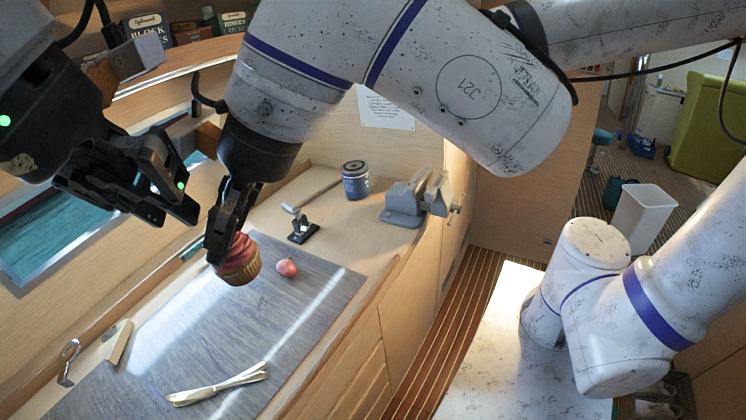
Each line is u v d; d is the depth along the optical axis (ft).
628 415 2.385
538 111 0.504
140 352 1.609
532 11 0.715
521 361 1.705
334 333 1.764
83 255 1.908
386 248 2.408
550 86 0.501
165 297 2.118
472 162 4.549
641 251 4.875
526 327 1.883
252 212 3.160
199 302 2.049
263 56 0.531
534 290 1.994
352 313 1.889
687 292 0.676
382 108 2.934
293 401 1.333
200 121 0.719
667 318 0.719
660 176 7.537
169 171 0.484
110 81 0.425
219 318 1.906
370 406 2.805
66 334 1.695
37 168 0.276
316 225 2.734
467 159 4.094
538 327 1.763
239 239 0.960
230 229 0.686
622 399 2.696
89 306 1.977
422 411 3.479
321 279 2.179
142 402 1.274
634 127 10.785
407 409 3.540
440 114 0.583
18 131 0.226
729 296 0.545
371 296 1.937
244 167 0.695
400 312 2.779
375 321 2.219
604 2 0.601
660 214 4.150
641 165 8.369
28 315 1.423
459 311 4.919
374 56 0.543
